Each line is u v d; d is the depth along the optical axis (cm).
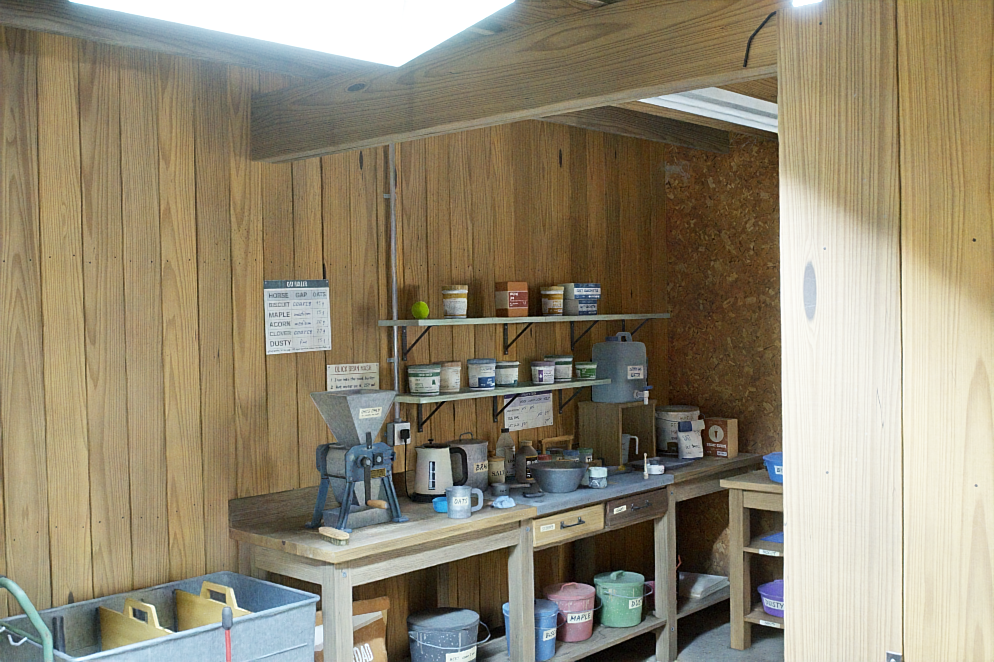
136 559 352.1
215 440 374.5
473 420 470.6
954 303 139.8
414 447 426.1
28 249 325.5
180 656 299.0
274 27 196.5
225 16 188.7
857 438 149.5
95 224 341.5
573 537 432.4
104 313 343.9
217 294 375.1
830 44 150.3
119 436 347.8
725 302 558.5
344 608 344.2
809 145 153.0
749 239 547.9
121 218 348.8
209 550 372.6
